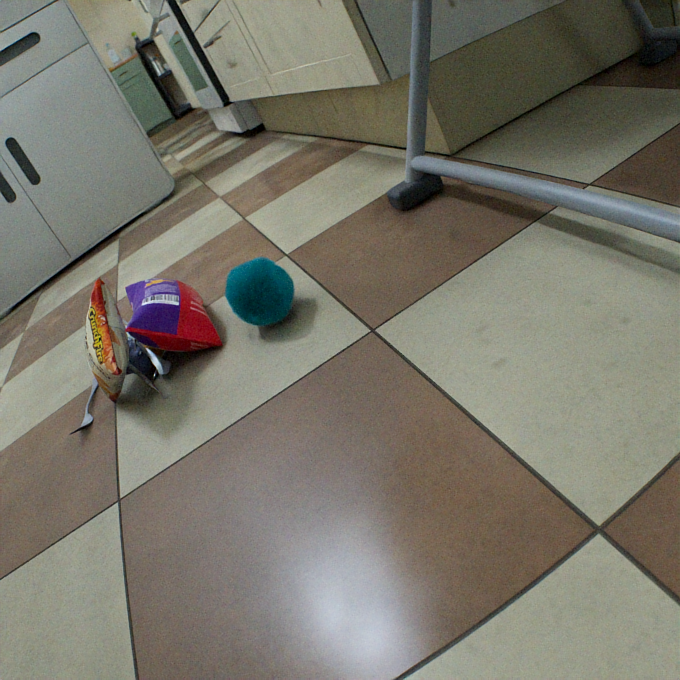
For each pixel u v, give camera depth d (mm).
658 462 285
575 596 249
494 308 472
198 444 505
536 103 844
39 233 1468
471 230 602
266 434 472
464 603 275
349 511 364
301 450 435
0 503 588
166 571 387
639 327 375
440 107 779
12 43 1242
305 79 981
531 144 729
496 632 253
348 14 674
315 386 497
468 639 257
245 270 590
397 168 881
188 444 512
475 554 296
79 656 347
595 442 318
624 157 586
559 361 387
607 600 239
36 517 526
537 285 470
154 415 586
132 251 1284
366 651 275
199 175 1711
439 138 816
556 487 307
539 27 790
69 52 1324
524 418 361
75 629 371
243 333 647
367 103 968
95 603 387
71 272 1481
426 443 383
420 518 334
